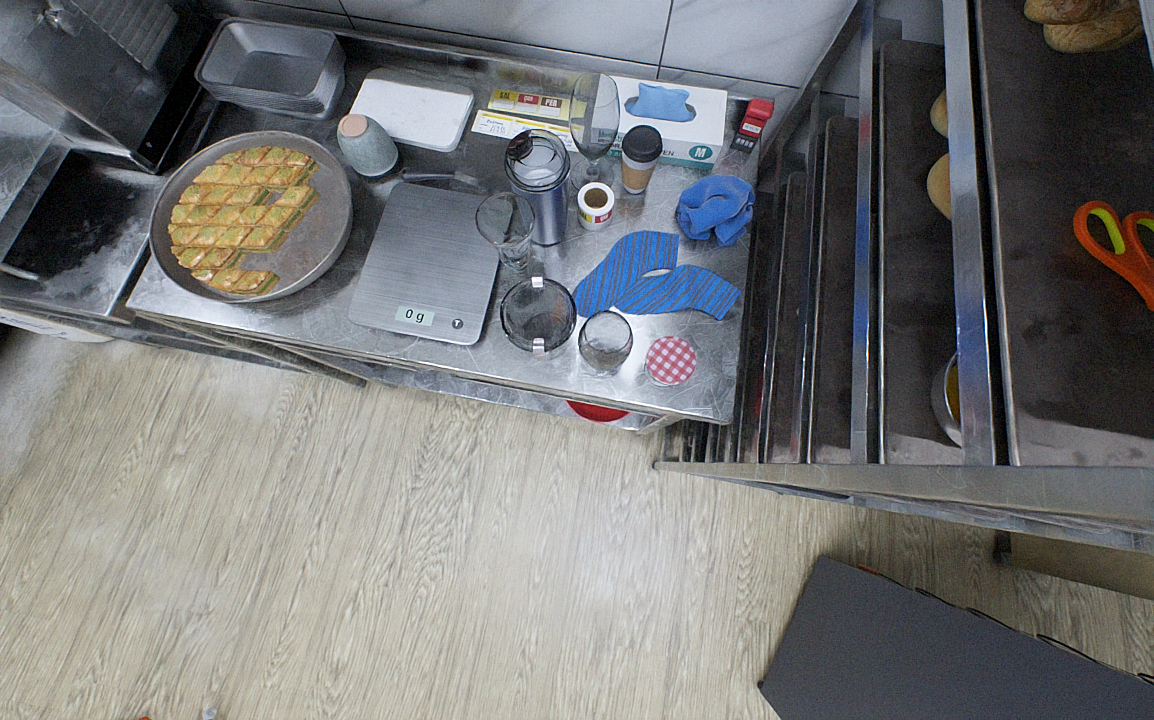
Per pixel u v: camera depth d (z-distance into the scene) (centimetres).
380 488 141.1
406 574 134.4
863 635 102.5
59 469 141.3
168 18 68.6
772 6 60.7
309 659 128.0
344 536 137.1
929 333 45.5
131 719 123.5
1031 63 38.9
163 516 137.9
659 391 63.6
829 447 54.8
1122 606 134.8
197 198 67.6
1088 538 52.4
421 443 145.1
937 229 48.8
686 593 134.1
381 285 64.9
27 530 136.3
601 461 144.3
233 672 126.9
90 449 143.1
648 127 63.2
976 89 38.2
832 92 71.6
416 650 129.0
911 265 47.6
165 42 68.8
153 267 67.8
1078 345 31.8
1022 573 136.9
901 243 48.3
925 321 45.9
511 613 131.9
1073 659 65.0
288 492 140.4
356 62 79.2
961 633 82.1
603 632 130.9
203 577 133.4
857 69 67.1
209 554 135.2
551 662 128.6
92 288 67.8
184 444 143.9
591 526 138.9
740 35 65.4
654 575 135.3
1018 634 73.4
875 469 34.9
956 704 76.0
